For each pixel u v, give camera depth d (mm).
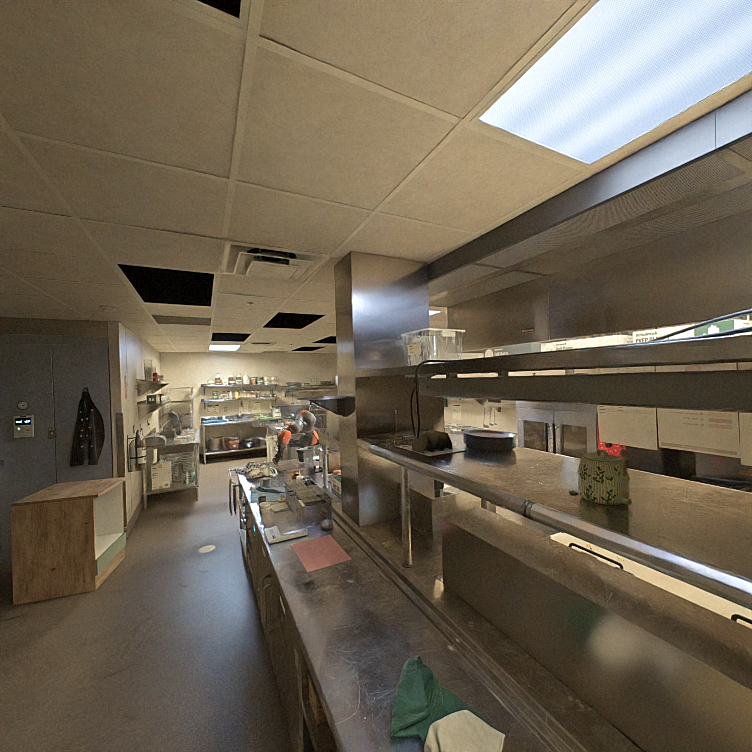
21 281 2516
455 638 1228
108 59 838
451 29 786
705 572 626
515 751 879
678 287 1692
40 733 1864
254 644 2408
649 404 738
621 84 952
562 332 2231
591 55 862
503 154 1228
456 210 1624
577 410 2908
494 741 901
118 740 1806
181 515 4819
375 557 1795
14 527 2965
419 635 1272
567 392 901
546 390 955
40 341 3819
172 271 2371
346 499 2265
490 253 1860
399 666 1139
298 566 1766
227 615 2716
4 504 3686
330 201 1501
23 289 2717
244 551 3377
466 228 1825
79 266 2234
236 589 3050
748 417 991
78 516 3087
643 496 986
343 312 2209
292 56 834
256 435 8998
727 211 1477
